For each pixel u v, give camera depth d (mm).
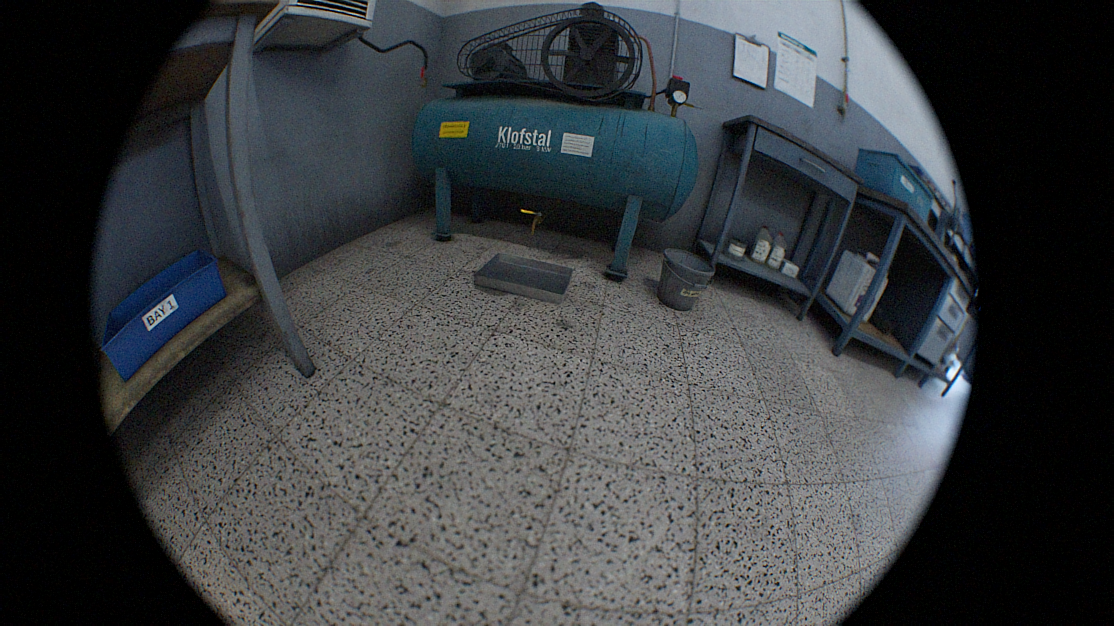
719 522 354
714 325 967
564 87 846
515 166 1051
